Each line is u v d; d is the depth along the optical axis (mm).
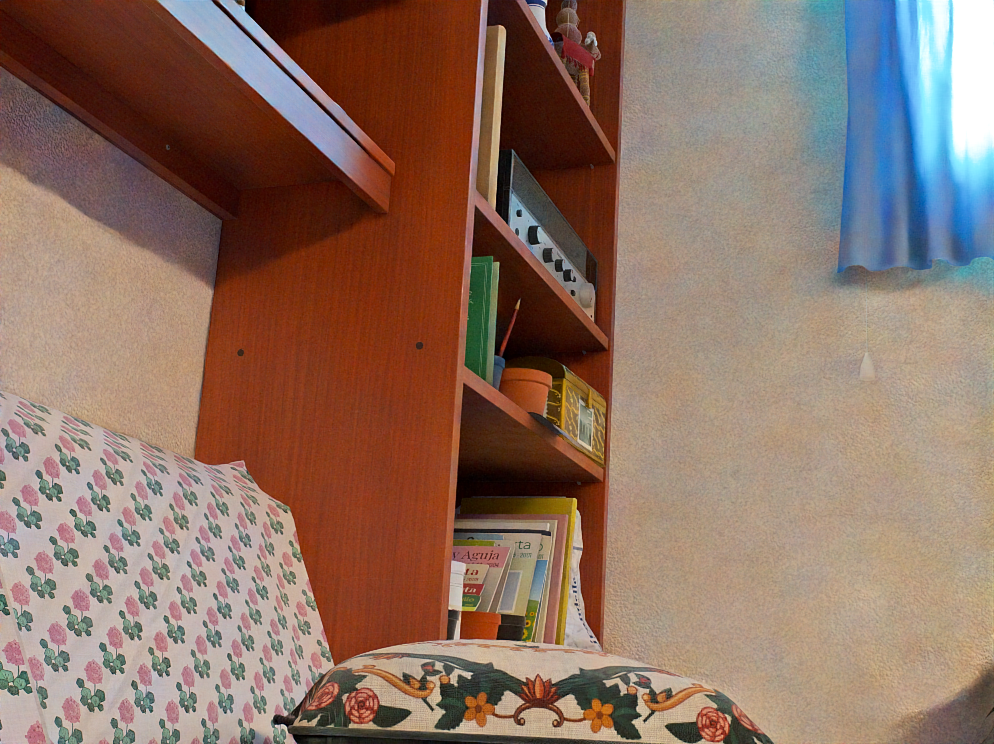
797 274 2587
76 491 1345
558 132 2596
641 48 2834
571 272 2414
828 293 2557
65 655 1223
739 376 2573
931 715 2300
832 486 2459
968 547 2351
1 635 1115
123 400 1755
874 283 2531
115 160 1754
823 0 2720
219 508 1625
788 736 2370
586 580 2521
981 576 2331
